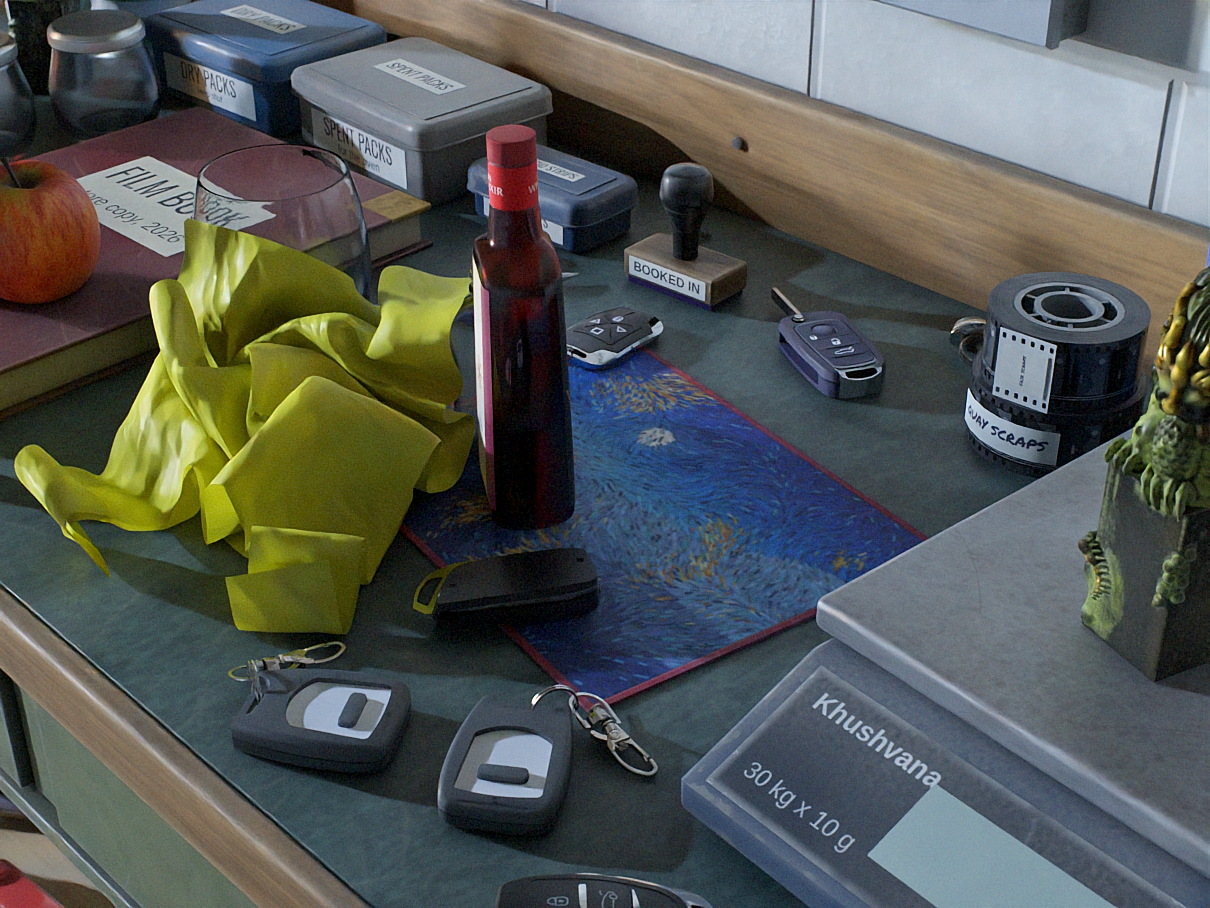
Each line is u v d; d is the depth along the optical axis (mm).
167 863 778
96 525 803
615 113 1141
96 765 799
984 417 839
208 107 1236
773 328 963
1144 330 812
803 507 811
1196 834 547
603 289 1004
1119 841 566
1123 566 606
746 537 790
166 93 1272
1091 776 571
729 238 1061
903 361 931
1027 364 811
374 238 1024
